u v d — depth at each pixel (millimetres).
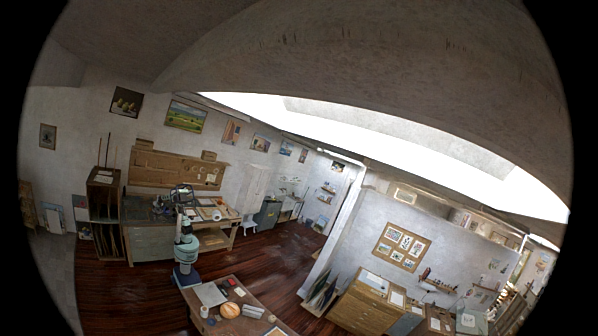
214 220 2485
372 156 1865
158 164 2173
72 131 815
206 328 839
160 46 451
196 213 2398
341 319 1886
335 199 5461
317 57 157
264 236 4125
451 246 1753
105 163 1389
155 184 2138
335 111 2114
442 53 70
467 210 2322
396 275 2190
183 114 2268
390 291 1896
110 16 152
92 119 1086
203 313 918
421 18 68
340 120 2198
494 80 51
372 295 1791
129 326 565
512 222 777
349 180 5273
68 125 727
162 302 1230
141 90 1609
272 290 2400
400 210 2394
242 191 3741
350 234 2809
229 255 2894
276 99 2481
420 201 5953
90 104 991
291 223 5515
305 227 5570
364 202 2766
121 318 572
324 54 146
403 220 2337
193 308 979
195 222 2206
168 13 235
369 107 508
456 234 1747
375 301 1691
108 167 1469
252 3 213
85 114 960
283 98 2551
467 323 776
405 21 76
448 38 59
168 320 1034
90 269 725
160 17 246
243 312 1138
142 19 236
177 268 1756
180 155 2392
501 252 1044
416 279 1966
